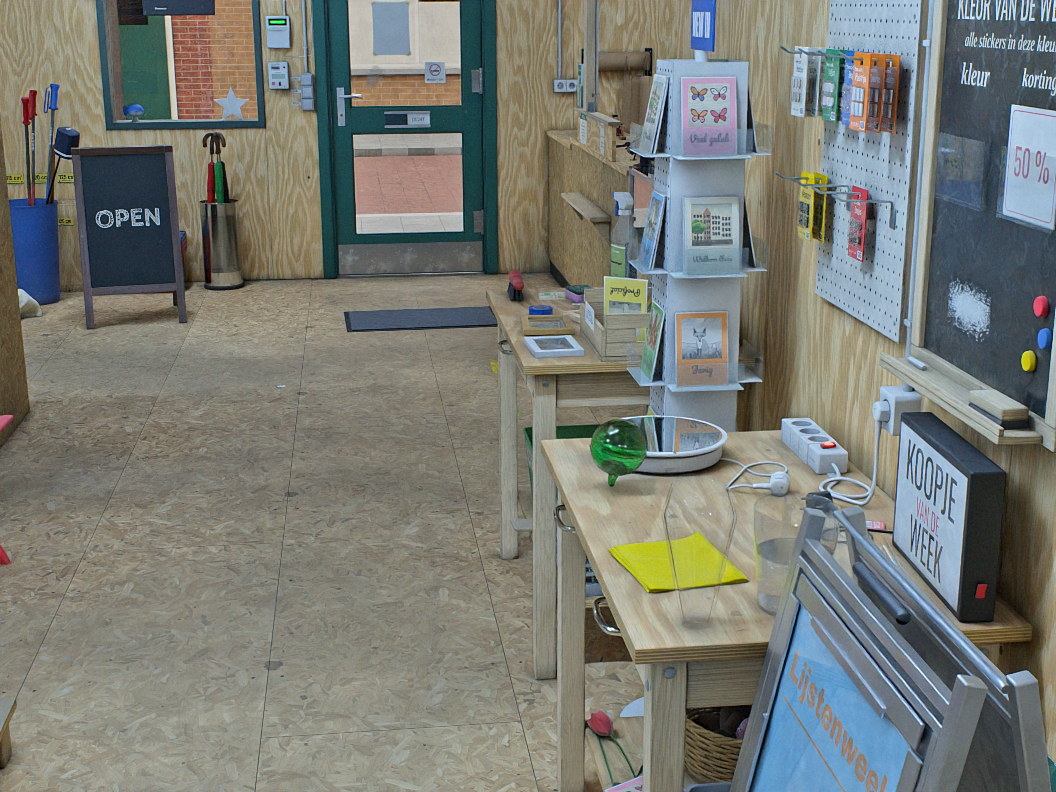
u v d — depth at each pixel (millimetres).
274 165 8376
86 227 7276
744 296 3418
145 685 3471
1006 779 1522
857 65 2344
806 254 2939
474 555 4279
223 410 5814
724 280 2920
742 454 2733
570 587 2836
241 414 5757
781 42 3055
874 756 1557
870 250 2512
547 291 4075
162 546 4360
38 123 8151
